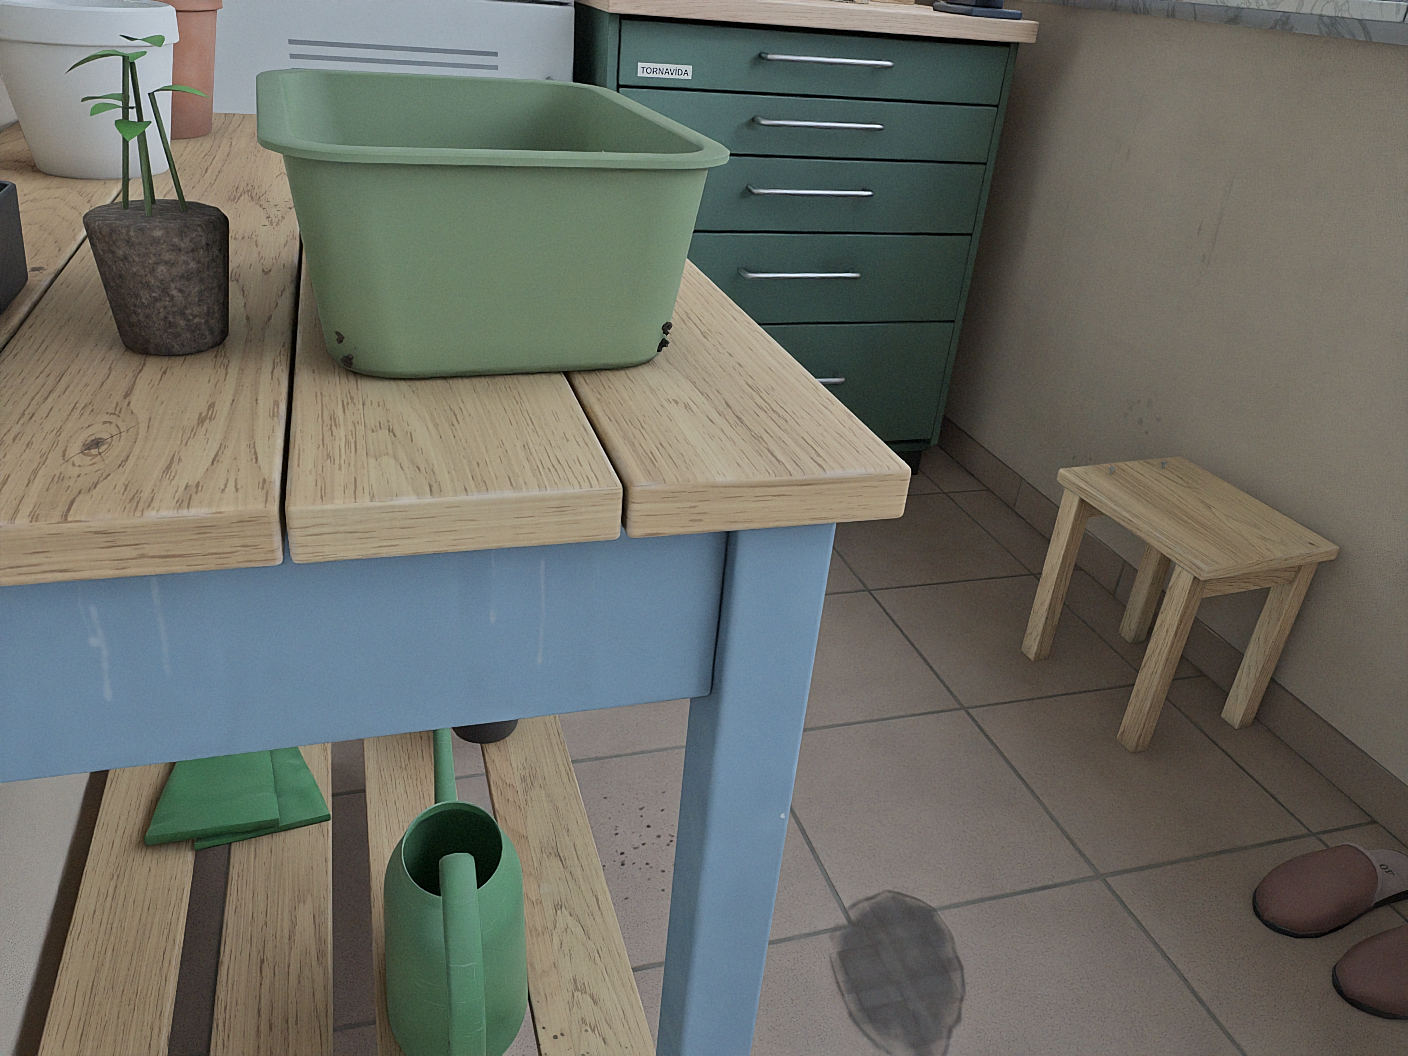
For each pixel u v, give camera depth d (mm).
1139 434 1822
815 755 1461
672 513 404
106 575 351
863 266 1983
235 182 778
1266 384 1560
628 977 865
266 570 401
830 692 1590
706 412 461
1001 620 1809
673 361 515
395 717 450
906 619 1787
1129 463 1630
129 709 412
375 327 445
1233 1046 1107
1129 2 1765
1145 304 1787
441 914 724
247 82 1620
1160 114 1724
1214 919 1258
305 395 442
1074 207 1943
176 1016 1039
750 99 1776
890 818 1364
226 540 357
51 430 394
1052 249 2013
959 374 2355
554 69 1739
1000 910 1244
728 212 1857
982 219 2014
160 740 422
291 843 961
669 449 424
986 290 2232
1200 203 1656
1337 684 1480
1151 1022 1125
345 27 1624
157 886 907
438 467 393
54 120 723
